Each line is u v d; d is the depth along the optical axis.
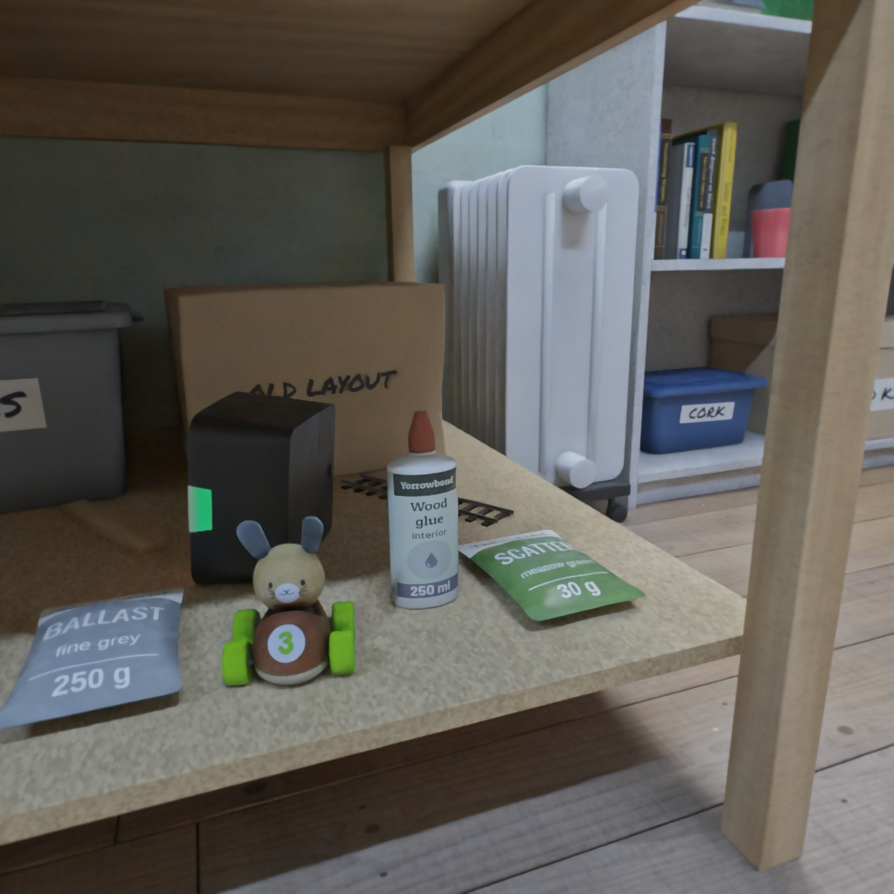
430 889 0.512
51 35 0.892
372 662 0.496
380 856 0.542
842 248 0.400
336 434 0.918
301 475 0.620
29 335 0.766
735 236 1.644
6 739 0.421
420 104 1.206
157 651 0.468
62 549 0.708
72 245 1.189
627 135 1.170
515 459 1.150
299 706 0.448
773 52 1.266
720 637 0.521
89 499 0.849
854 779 0.613
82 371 0.801
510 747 0.661
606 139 1.228
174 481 0.930
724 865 0.528
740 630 0.531
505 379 1.112
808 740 0.501
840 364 0.420
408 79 1.132
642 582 0.613
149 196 1.211
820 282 0.416
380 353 0.917
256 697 0.458
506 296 1.076
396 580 0.567
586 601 0.549
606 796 0.598
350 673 0.476
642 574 0.629
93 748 0.412
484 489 0.875
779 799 0.506
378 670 0.486
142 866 0.536
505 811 0.584
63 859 0.544
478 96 0.974
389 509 0.556
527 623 0.546
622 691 0.745
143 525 0.771
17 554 0.698
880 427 1.491
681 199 1.331
